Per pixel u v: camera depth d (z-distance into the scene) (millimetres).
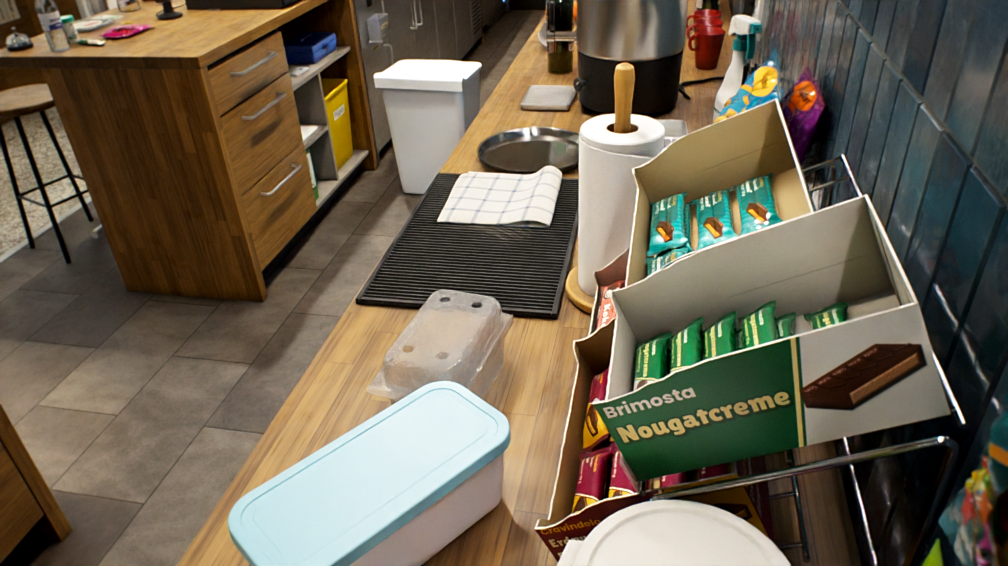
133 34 2498
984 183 482
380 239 3098
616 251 955
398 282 1102
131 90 2331
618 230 945
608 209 934
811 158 988
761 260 586
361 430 704
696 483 535
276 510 626
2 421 1624
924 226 583
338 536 601
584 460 697
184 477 1998
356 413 873
